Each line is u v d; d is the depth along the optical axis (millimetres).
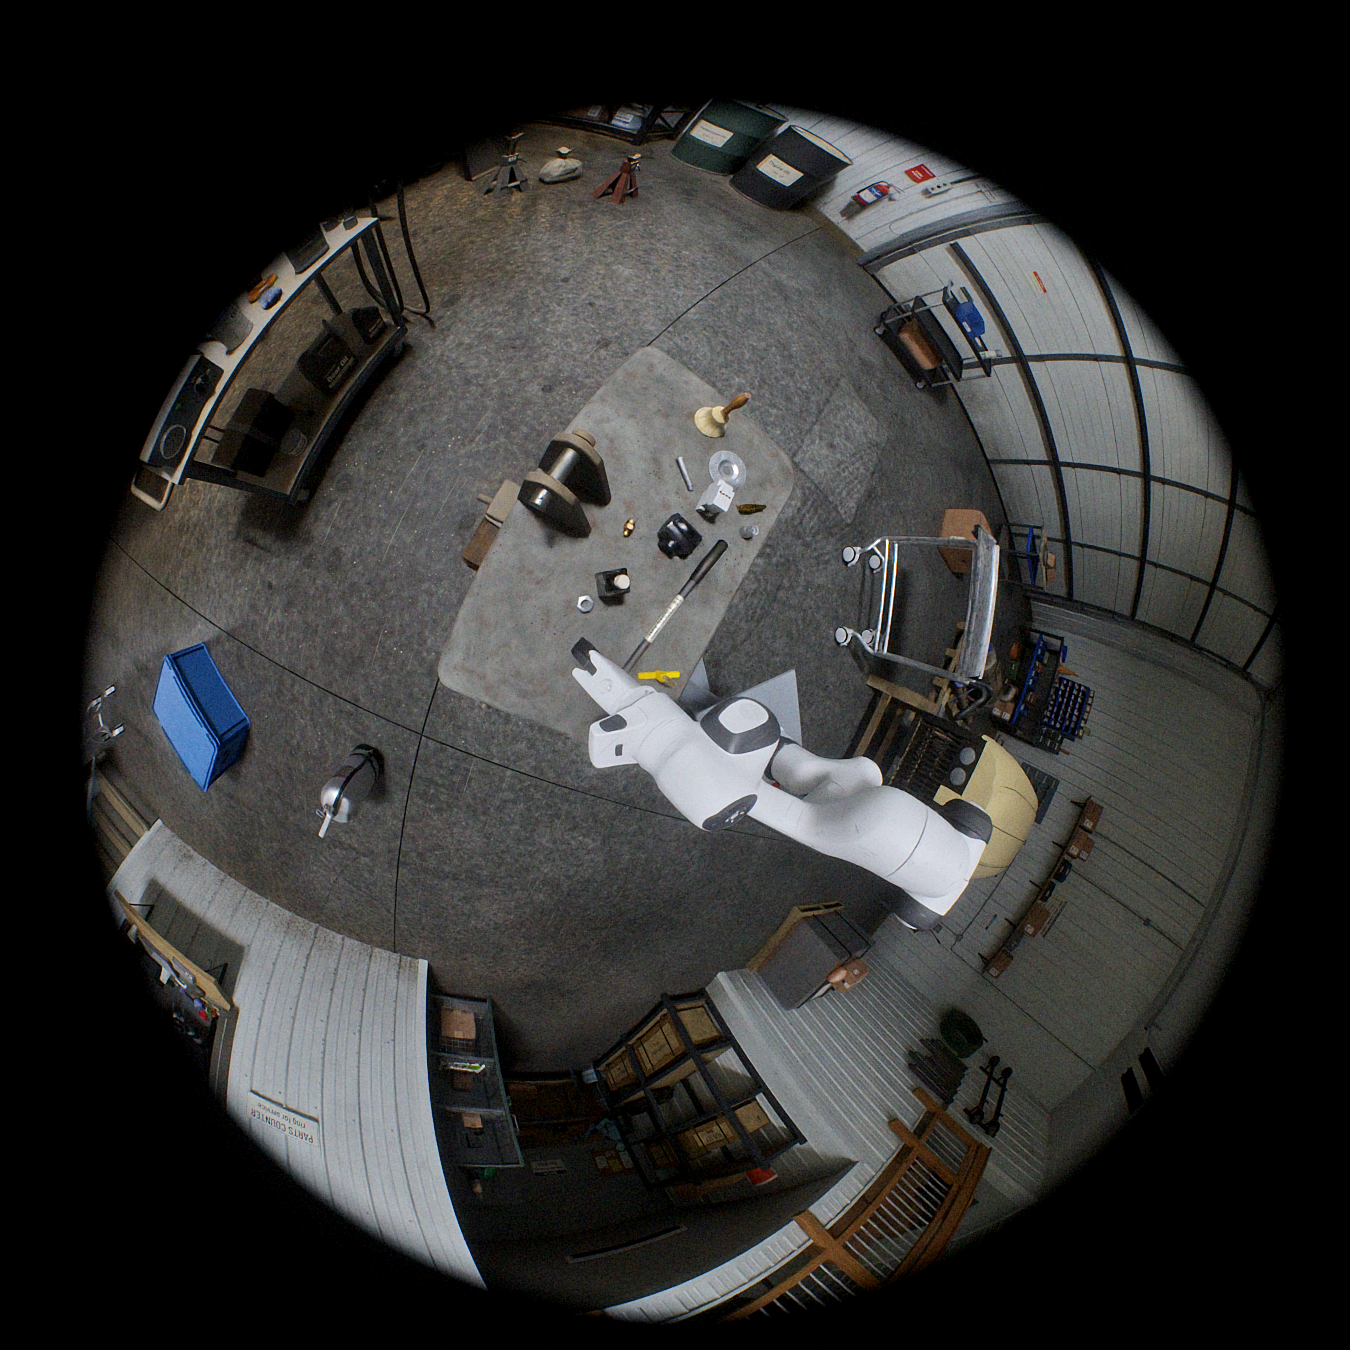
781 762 843
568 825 1752
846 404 1547
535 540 582
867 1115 1410
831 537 1841
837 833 390
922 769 3469
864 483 1810
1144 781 1839
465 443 952
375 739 1173
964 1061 2043
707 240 744
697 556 730
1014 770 1320
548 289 713
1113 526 1416
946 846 315
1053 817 3201
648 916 2279
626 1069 2693
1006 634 3840
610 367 1043
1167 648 1456
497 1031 2159
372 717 1142
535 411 1017
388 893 1377
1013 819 1398
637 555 677
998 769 1327
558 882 1849
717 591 780
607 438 557
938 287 798
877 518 1950
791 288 1057
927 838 322
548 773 1610
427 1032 1291
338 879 1198
